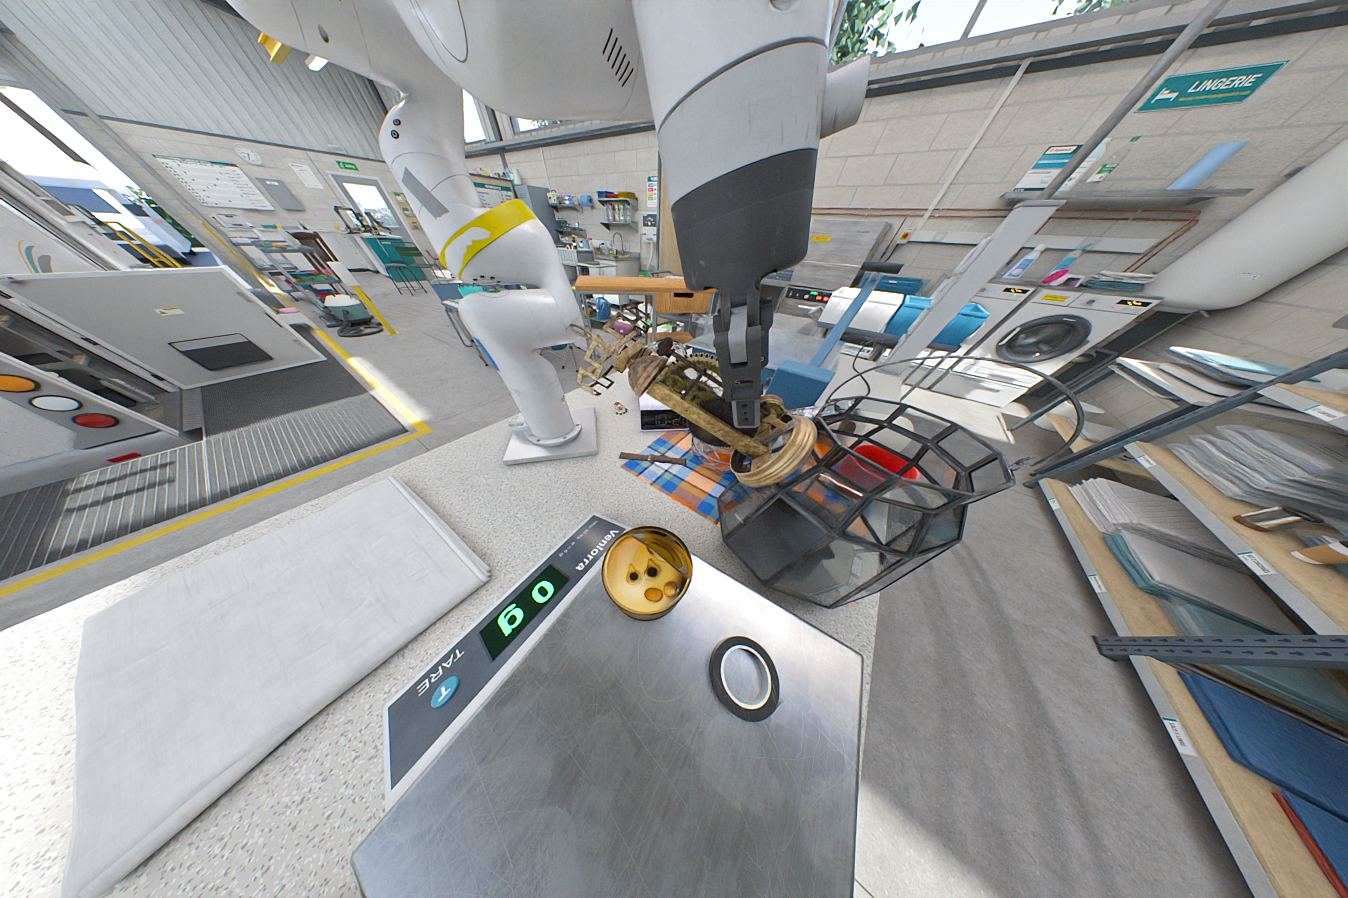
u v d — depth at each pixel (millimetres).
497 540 385
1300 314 1481
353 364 2564
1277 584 767
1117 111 501
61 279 1575
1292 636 705
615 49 116
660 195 2592
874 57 2110
